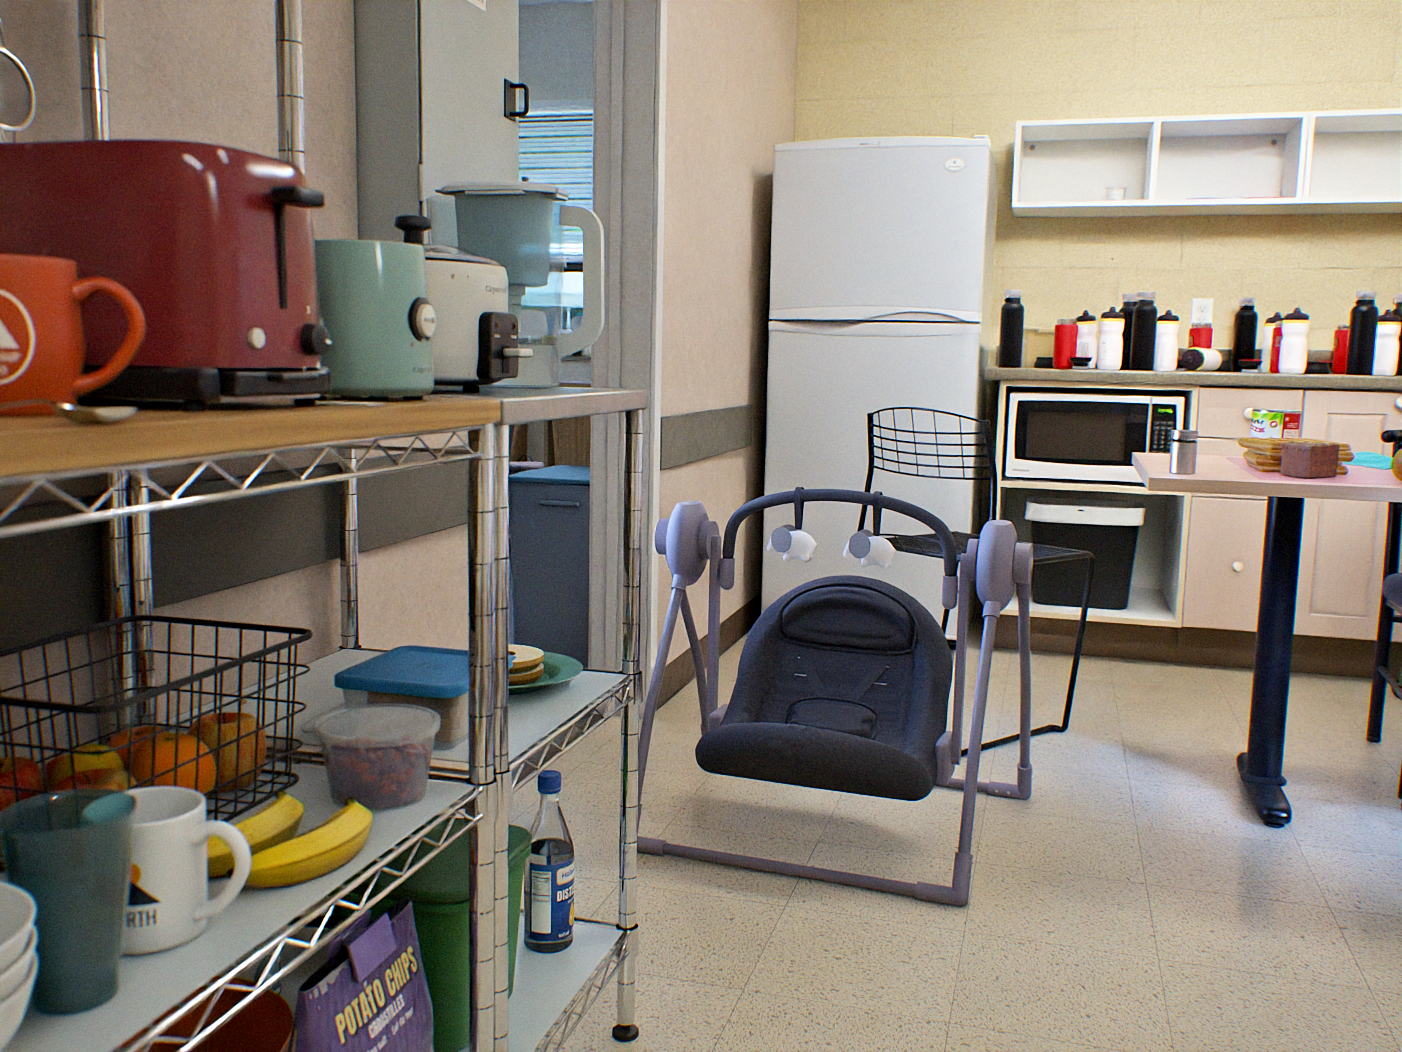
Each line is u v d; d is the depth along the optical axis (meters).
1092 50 4.360
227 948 0.904
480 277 1.352
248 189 0.894
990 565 2.356
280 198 0.903
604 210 3.157
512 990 1.555
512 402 1.251
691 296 3.496
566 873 1.660
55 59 1.279
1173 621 3.934
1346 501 3.760
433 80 1.814
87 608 1.341
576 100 6.054
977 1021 1.829
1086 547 4.077
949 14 4.473
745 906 2.191
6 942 0.693
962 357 3.954
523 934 1.720
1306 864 2.432
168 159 0.863
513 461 6.255
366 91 1.805
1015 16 4.414
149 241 0.868
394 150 1.805
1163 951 2.059
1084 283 4.459
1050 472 4.000
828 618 2.661
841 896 2.240
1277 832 2.595
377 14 1.786
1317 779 2.933
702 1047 1.745
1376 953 2.072
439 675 1.386
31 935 0.738
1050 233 4.470
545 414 1.334
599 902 2.195
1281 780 2.764
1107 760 3.036
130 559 1.375
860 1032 1.792
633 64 3.091
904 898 2.237
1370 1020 1.860
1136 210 4.226
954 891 2.208
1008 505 4.608
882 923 2.137
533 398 1.302
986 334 4.295
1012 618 4.166
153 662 1.401
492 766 1.259
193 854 0.906
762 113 4.172
